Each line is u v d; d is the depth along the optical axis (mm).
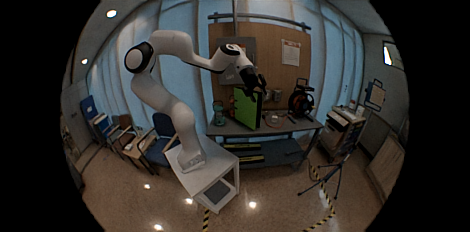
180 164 489
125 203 383
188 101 1214
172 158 575
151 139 1217
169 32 233
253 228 540
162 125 1155
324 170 990
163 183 966
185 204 768
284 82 1012
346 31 537
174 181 1041
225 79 897
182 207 721
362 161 693
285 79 996
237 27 711
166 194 825
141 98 283
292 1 554
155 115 1109
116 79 934
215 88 1051
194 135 497
